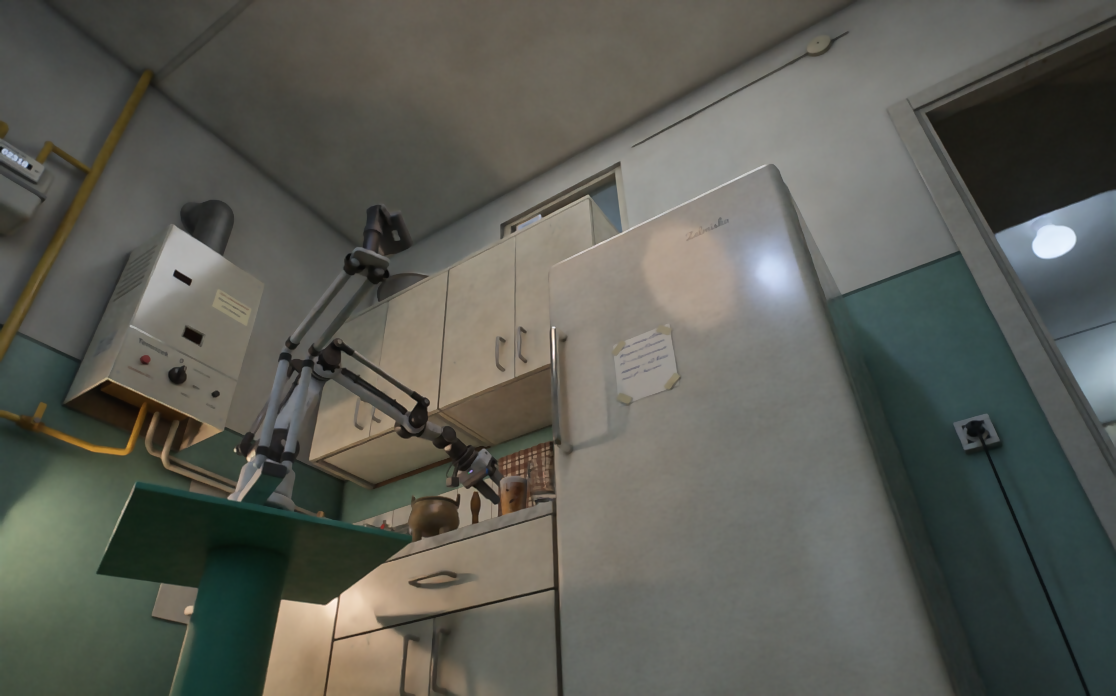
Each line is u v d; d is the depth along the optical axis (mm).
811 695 940
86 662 1801
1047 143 2273
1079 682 1273
